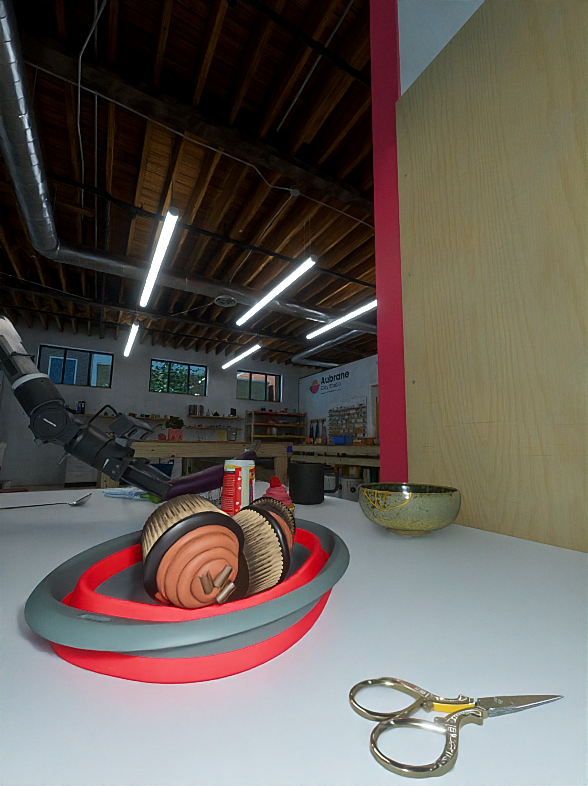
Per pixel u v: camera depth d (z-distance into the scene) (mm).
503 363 698
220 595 200
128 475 566
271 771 142
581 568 389
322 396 9619
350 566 388
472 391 751
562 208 628
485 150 770
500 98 749
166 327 7764
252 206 3714
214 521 217
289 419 10499
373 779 139
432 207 887
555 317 623
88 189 3255
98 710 174
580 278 595
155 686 191
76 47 2278
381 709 176
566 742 158
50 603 206
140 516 647
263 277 5433
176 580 194
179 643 177
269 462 9998
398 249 1037
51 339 7677
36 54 2161
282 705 178
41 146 3079
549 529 605
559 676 203
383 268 1088
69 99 2532
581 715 174
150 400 8568
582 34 622
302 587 232
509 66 737
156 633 178
